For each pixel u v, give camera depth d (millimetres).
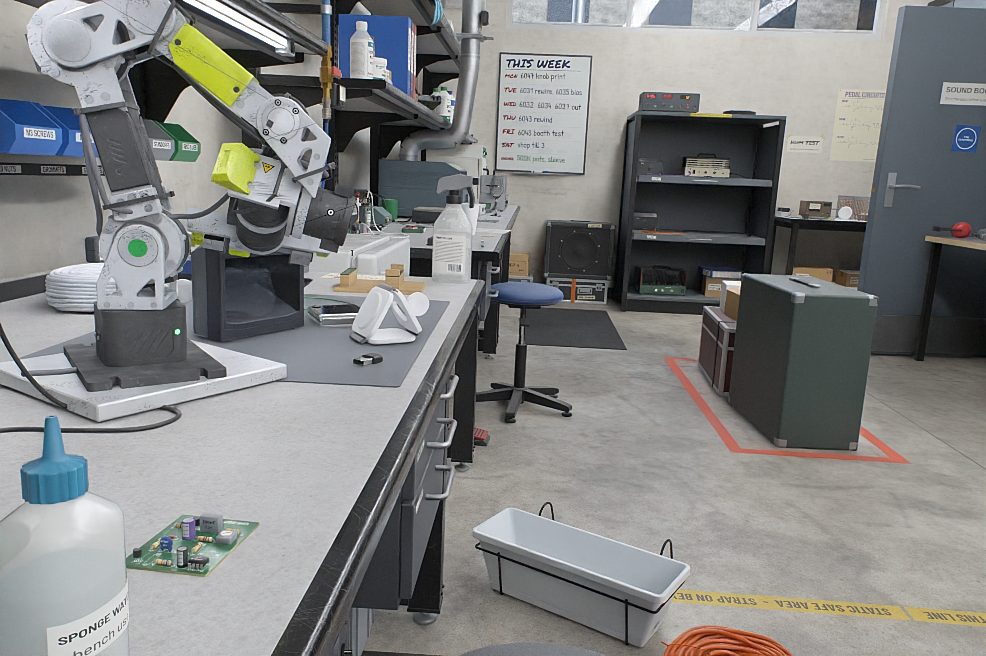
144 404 737
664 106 5810
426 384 884
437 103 3795
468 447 2677
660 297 6100
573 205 6604
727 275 6172
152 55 757
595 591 1729
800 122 6387
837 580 2074
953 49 4550
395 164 3841
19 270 1541
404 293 1512
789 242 6577
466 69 4036
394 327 1184
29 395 782
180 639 396
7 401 761
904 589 2048
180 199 2212
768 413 3185
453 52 4998
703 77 6355
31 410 737
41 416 721
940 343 4902
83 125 752
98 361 815
